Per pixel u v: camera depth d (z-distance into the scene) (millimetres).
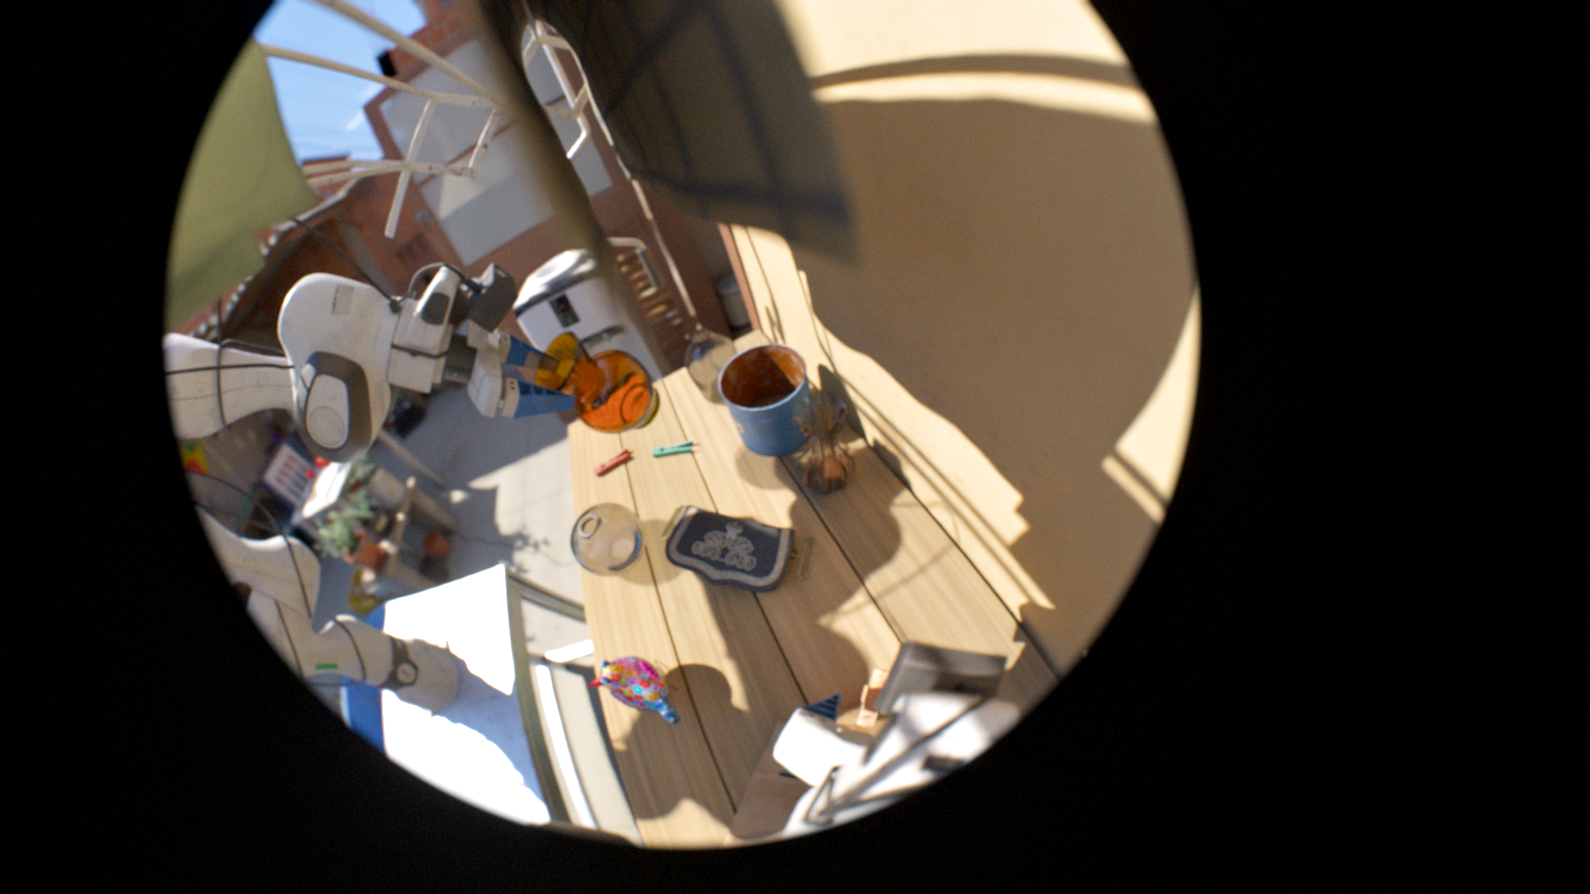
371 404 243
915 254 230
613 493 555
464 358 307
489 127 373
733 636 311
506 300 299
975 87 113
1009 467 190
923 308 247
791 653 271
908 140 181
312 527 1085
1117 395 86
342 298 220
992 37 85
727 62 81
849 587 310
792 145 79
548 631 999
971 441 235
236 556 126
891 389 349
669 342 1955
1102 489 96
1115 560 72
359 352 231
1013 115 101
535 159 79
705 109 110
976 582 235
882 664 219
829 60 201
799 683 239
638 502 525
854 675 222
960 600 231
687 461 559
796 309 528
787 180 91
